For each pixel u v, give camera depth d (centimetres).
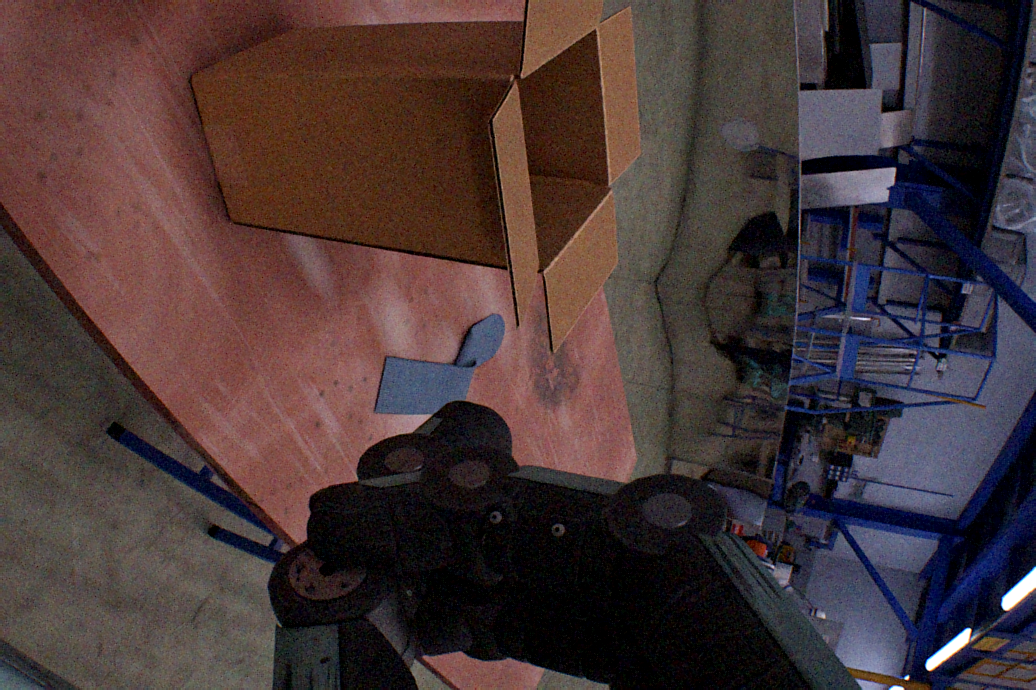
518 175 40.9
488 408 20.5
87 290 49.2
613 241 57.0
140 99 51.0
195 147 56.2
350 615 13.5
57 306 133.1
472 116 43.4
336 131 49.3
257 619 192.7
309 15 64.7
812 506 898.9
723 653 10.2
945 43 383.6
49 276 47.9
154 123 52.4
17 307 125.2
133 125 50.8
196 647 172.6
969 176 441.3
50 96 44.5
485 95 42.2
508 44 46.9
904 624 750.6
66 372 136.1
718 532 12.7
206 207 58.0
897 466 763.4
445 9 82.9
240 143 54.8
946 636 773.4
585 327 134.3
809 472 860.2
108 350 53.5
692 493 13.7
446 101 43.8
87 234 48.7
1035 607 458.9
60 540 136.3
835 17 355.7
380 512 14.8
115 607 149.5
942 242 499.0
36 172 44.5
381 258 79.3
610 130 54.2
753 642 10.1
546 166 57.5
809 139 416.4
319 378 73.0
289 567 14.7
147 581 157.7
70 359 136.8
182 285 56.9
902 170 467.5
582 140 54.8
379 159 48.6
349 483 15.9
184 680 169.1
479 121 43.3
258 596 192.4
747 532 952.9
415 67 45.1
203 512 172.4
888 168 445.5
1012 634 499.6
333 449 76.2
